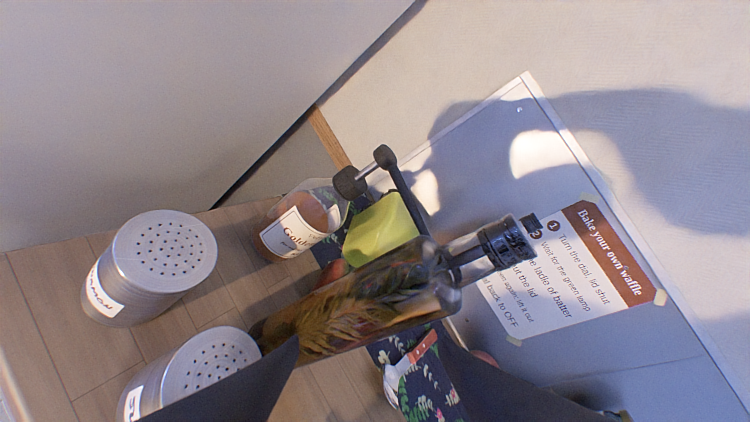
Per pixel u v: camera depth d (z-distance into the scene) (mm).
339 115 692
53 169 420
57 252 214
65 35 278
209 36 364
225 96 479
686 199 441
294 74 525
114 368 207
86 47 298
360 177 299
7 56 268
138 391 178
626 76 448
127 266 173
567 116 491
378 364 412
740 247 423
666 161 444
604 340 518
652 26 426
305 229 309
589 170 484
